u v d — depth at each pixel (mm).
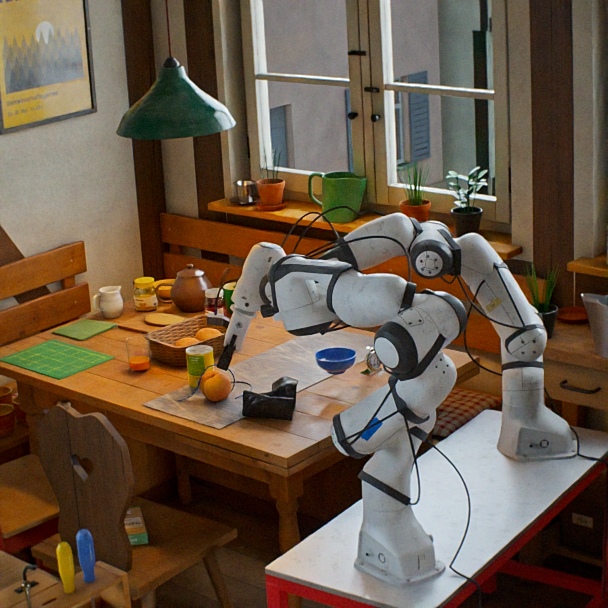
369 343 4155
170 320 4407
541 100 4076
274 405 3624
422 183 4447
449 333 2826
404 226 3529
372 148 4633
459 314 2842
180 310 4563
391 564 3082
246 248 5009
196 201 5185
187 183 5191
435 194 4510
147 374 4015
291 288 3101
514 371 3625
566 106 4024
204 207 5163
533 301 3945
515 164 4202
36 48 4682
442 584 3045
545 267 4229
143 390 3895
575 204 4098
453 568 3089
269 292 3558
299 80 4773
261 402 3634
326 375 3922
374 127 4603
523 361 3630
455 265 3504
